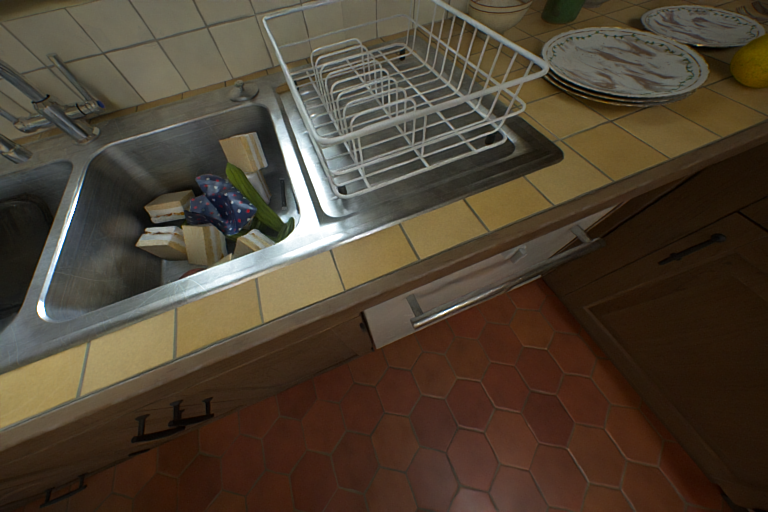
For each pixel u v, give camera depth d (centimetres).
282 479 88.9
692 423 73.8
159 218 55.7
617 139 38.9
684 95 38.7
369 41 63.7
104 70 50.4
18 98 49.1
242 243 41.8
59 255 36.7
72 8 43.0
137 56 50.6
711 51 48.8
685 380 71.0
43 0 41.7
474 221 33.4
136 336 29.3
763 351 54.7
